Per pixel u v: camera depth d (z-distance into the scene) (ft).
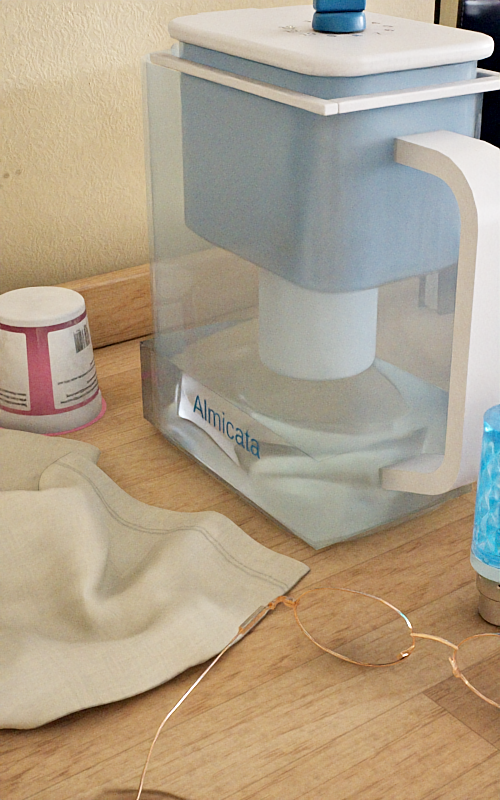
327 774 1.421
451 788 1.401
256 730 1.489
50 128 2.485
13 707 1.463
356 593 1.574
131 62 2.546
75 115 2.509
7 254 2.524
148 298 2.599
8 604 1.662
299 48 1.594
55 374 2.175
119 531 1.890
